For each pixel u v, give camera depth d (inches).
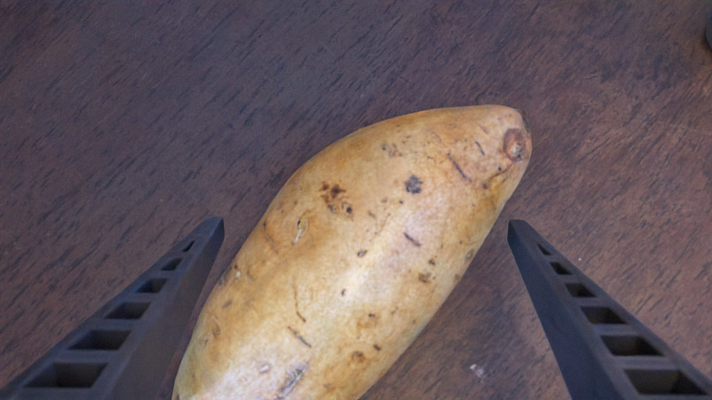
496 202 5.44
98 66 8.38
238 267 5.45
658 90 7.59
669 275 6.79
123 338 3.92
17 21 8.76
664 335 6.57
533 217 7.14
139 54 8.39
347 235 5.06
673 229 6.96
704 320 6.59
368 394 6.60
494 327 6.74
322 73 8.06
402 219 5.06
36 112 8.20
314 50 8.19
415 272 5.07
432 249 5.11
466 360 6.64
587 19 8.02
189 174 7.69
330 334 4.94
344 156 5.46
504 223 7.15
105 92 8.22
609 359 3.58
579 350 3.89
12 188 7.82
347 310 4.93
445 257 5.20
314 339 4.94
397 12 8.30
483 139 5.31
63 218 7.62
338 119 7.80
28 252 7.50
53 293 7.29
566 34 7.97
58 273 7.37
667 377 3.53
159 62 8.32
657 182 7.17
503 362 6.61
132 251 7.39
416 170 5.18
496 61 7.91
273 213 5.55
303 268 5.06
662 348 3.70
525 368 6.57
